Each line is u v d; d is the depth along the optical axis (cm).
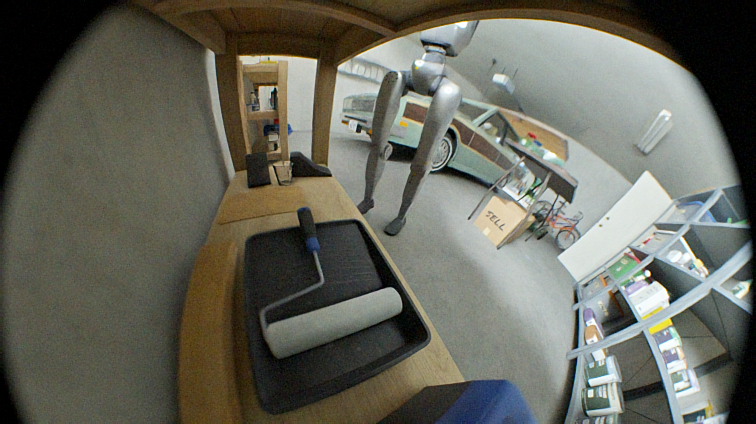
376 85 225.5
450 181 205.5
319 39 25.9
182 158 22.7
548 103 128.4
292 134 216.7
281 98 63.8
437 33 17.9
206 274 23.0
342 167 131.1
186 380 12.8
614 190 126.1
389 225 81.5
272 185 52.9
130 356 8.0
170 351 16.4
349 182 111.4
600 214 177.1
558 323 77.5
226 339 19.6
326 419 18.8
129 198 9.5
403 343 28.8
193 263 30.1
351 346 26.5
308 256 30.8
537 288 94.8
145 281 13.9
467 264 83.6
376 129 51.7
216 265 24.7
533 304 80.6
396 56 173.6
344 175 118.8
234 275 28.3
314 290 28.0
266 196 47.1
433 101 35.4
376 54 164.3
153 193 15.2
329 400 20.7
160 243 18.4
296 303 25.9
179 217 24.7
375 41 16.9
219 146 44.6
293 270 28.5
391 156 210.7
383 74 201.3
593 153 138.8
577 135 140.6
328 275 30.2
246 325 18.5
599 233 110.8
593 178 164.8
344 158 152.3
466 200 164.9
